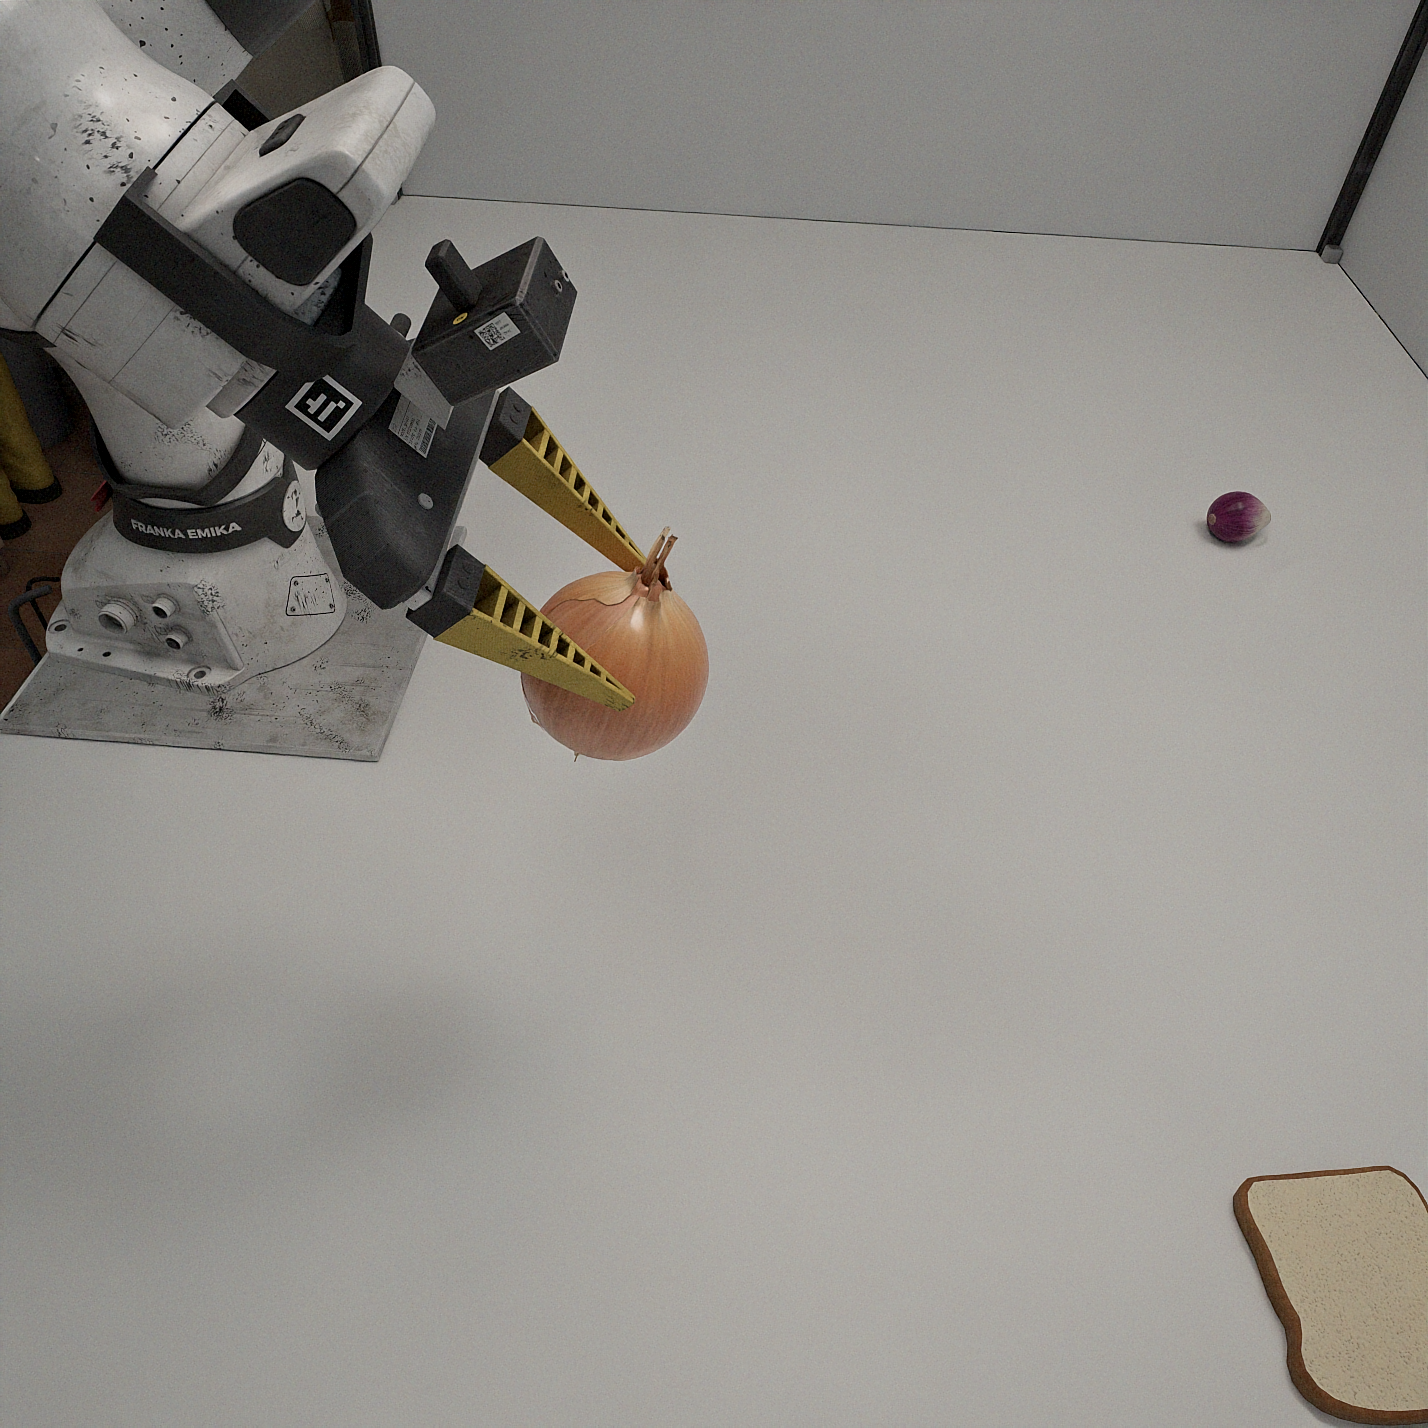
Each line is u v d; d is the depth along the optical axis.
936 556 0.986
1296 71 1.351
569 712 0.438
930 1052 0.646
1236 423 1.168
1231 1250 0.573
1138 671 0.887
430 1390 0.517
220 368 0.321
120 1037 0.636
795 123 1.433
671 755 0.806
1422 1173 0.605
